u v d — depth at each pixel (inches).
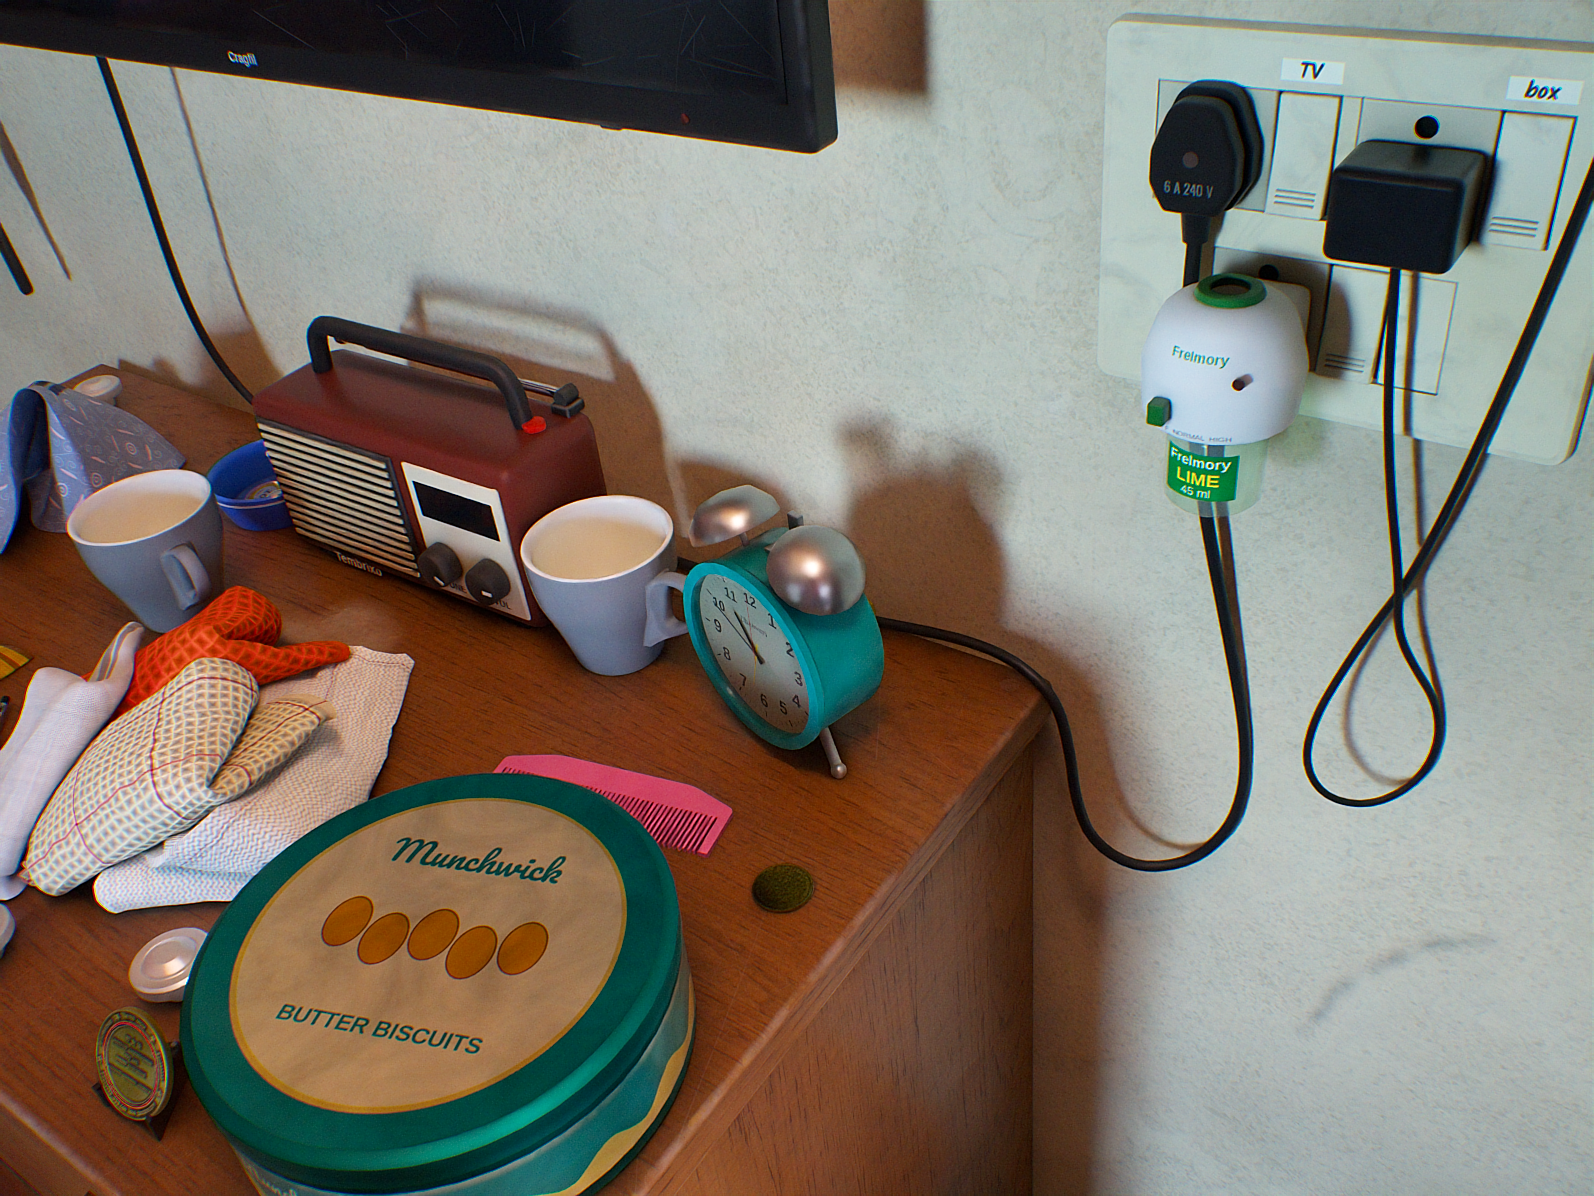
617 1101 20.09
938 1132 31.95
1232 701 27.11
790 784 27.15
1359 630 24.61
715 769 27.71
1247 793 28.00
